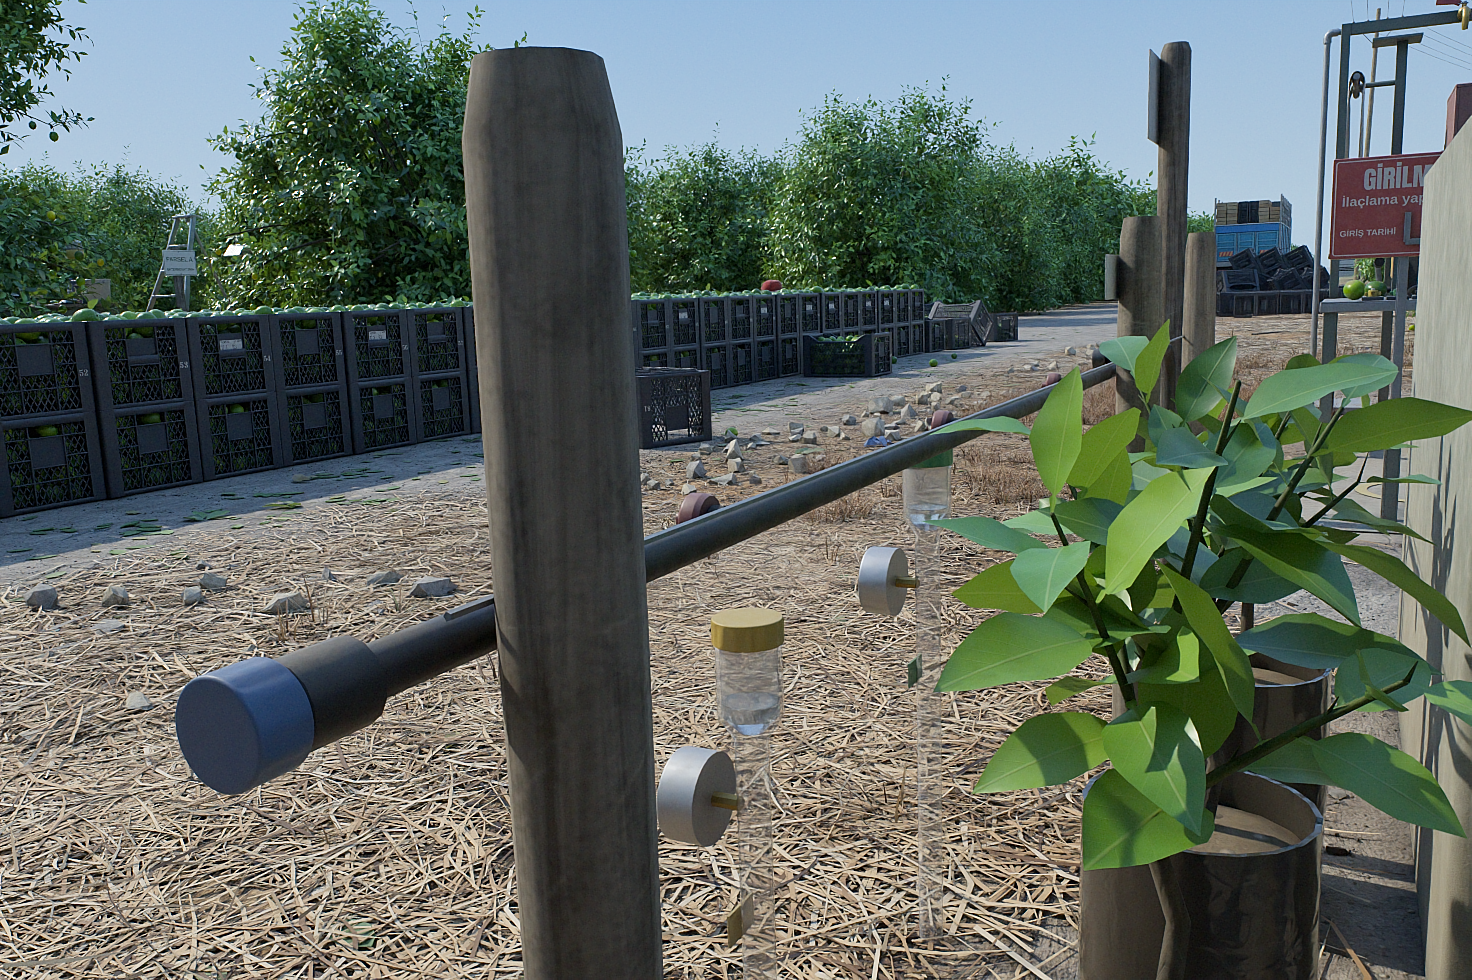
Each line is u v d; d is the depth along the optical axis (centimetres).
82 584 269.4
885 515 312.1
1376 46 494.4
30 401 395.2
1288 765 49.0
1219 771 48.6
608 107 31.3
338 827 135.1
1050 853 123.9
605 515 32.1
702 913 115.6
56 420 377.4
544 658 32.3
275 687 27.5
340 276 1069.7
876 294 984.9
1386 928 108.8
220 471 439.9
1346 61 428.6
